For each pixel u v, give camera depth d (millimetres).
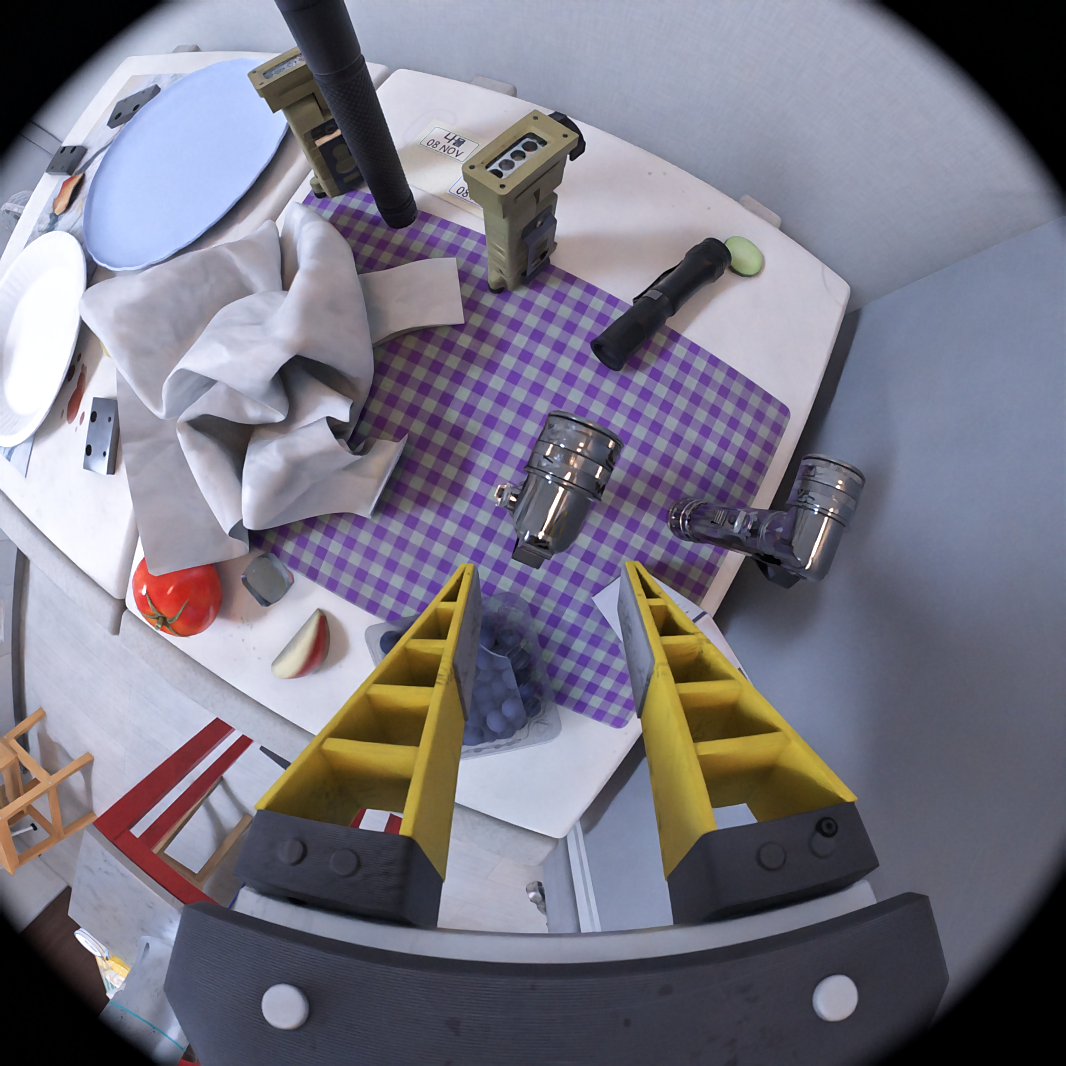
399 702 82
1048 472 115
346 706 77
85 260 251
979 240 193
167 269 182
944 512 178
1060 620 94
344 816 77
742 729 79
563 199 265
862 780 159
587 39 225
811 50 149
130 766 1333
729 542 204
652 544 293
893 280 305
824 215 292
